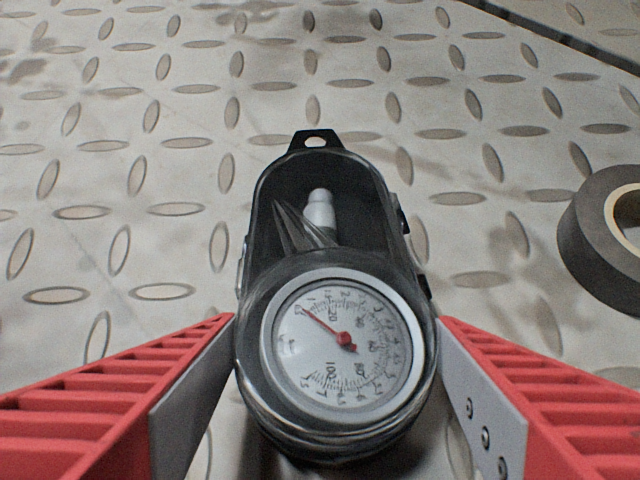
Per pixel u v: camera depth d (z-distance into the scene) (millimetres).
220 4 309
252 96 256
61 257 199
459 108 248
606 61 281
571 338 175
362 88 258
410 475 150
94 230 206
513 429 84
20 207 214
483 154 229
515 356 112
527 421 81
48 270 195
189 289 189
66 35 292
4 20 303
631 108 247
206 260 197
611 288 176
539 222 206
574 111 246
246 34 289
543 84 259
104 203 215
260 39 286
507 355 113
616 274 170
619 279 171
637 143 232
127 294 188
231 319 149
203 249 200
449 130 239
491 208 210
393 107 249
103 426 78
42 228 207
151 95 258
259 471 151
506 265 193
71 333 179
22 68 273
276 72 267
